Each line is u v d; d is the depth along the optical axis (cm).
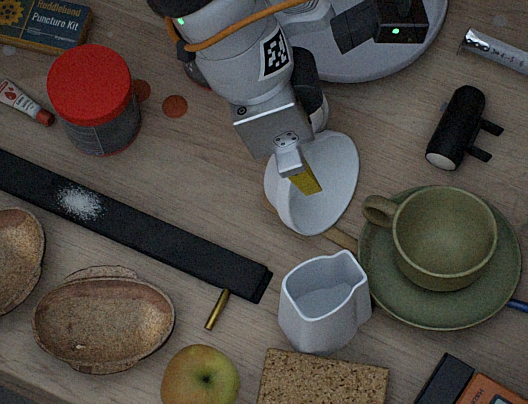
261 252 135.1
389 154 138.5
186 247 133.8
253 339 132.2
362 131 139.4
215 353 125.8
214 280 132.7
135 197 137.2
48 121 138.8
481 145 138.7
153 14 144.1
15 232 135.4
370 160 138.3
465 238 132.9
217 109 140.4
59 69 131.5
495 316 132.7
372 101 140.5
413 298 131.0
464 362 131.2
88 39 143.2
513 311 132.8
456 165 135.5
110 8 144.4
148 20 143.9
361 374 127.9
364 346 131.8
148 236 134.2
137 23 143.8
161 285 134.1
